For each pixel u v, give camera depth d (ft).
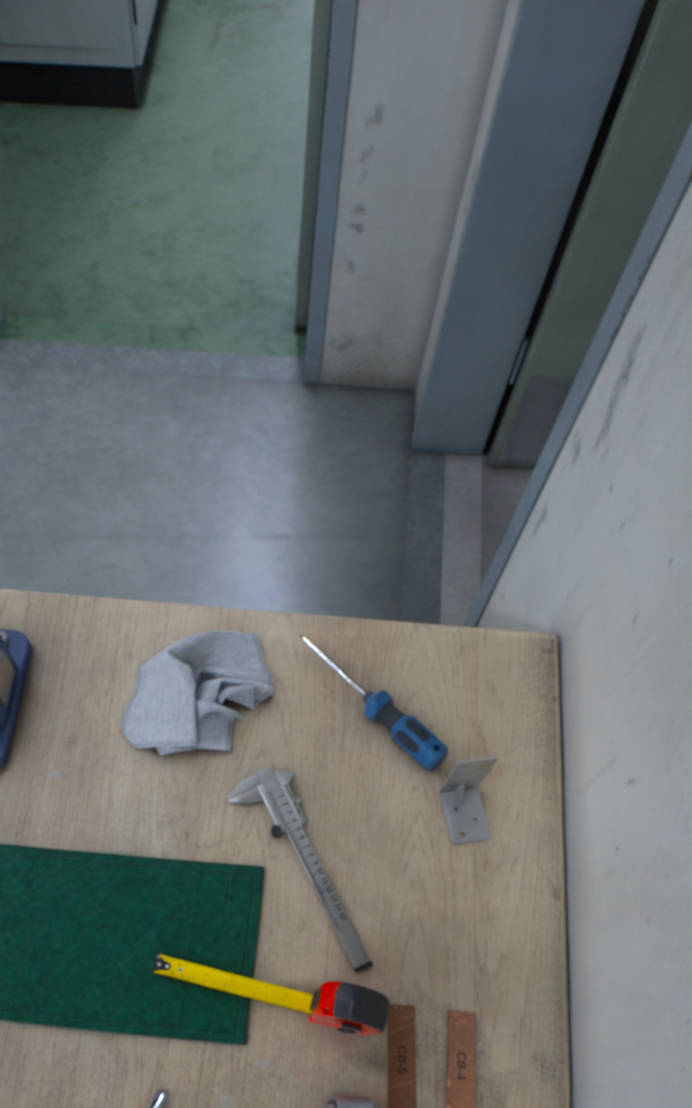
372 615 5.777
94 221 7.205
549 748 2.179
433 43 4.403
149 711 2.169
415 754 2.108
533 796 2.132
